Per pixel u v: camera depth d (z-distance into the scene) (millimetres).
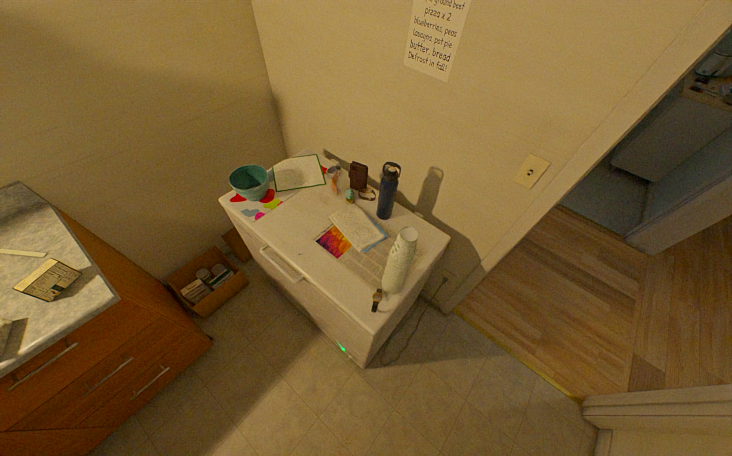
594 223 2425
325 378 1521
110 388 1073
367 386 1512
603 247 2265
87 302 803
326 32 1028
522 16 637
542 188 860
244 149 1588
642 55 554
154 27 990
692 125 2325
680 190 2257
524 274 2043
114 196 1195
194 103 1238
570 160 750
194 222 1600
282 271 999
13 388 738
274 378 1501
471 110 853
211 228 1726
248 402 1425
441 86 868
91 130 1013
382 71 975
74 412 1000
